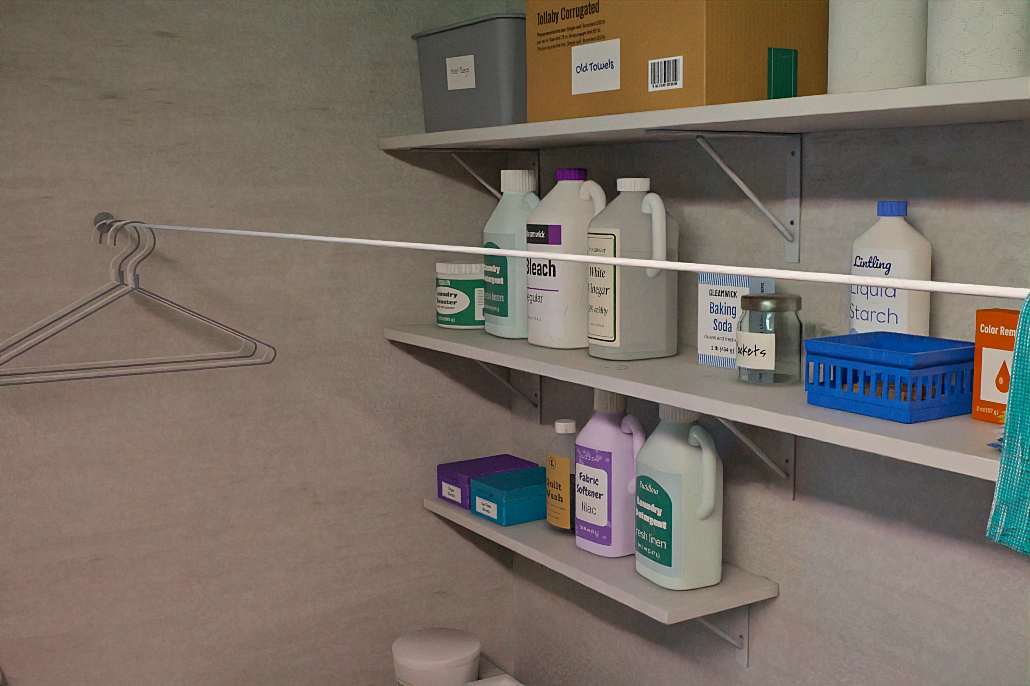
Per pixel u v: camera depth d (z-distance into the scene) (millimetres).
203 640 1915
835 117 1170
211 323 1760
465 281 1938
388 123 1993
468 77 1744
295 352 1948
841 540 1504
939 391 1157
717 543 1589
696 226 1699
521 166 2089
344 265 1978
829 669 1539
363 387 2021
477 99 1733
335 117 1941
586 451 1731
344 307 1986
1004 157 1256
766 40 1329
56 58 1699
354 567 2048
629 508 1721
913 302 1293
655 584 1606
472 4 2053
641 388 1397
